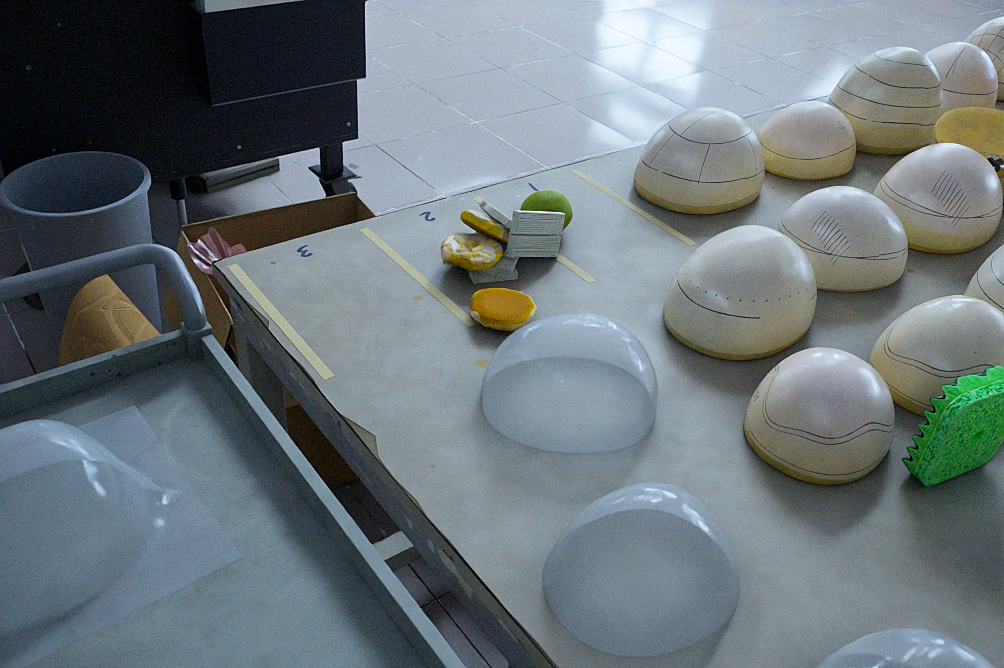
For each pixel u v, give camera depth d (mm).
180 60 2033
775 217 1245
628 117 3442
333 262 1065
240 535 729
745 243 972
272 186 2775
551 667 649
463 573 725
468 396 885
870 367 846
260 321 966
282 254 1071
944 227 1173
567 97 3561
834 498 807
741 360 967
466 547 731
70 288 1853
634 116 3455
